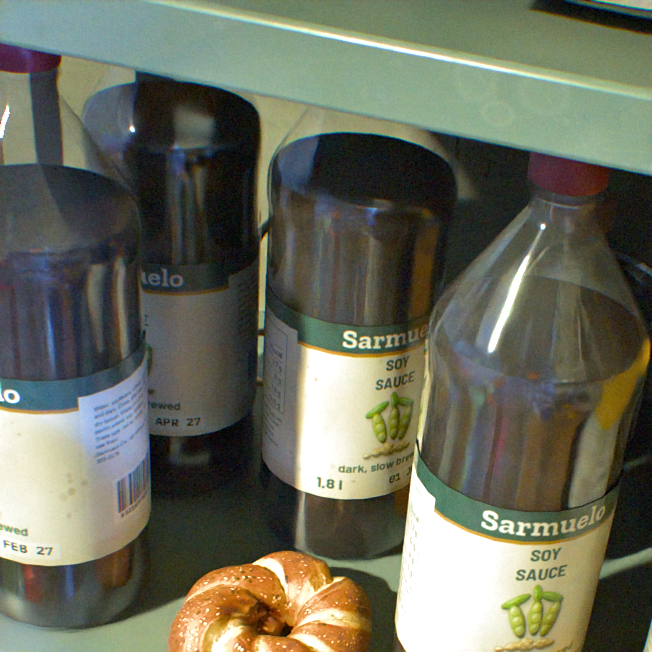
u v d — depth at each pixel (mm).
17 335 656
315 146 759
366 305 738
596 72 477
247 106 793
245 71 500
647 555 889
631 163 483
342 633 756
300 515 832
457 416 617
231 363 835
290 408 789
